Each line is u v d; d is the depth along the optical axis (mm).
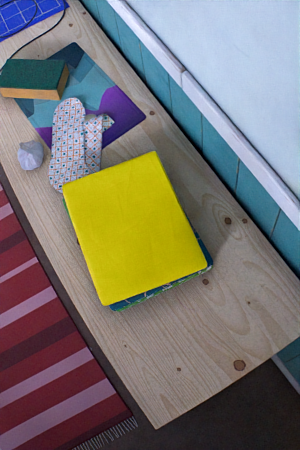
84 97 1027
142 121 991
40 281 1606
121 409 1365
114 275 766
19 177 930
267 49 551
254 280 811
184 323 774
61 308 1554
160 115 997
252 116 685
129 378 724
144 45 928
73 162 935
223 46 649
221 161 880
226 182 918
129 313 785
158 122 988
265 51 557
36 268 1632
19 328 1512
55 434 1313
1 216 1742
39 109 1015
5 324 1518
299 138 594
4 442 1294
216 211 882
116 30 1053
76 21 1155
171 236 800
